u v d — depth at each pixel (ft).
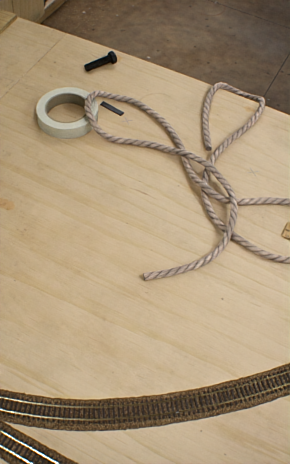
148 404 2.739
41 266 3.153
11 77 3.981
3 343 2.893
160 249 3.248
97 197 3.429
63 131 3.624
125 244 3.256
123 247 3.244
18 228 3.283
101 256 3.206
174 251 3.244
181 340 2.949
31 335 2.926
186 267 3.148
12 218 3.319
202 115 3.846
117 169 3.554
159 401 2.733
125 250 3.234
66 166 3.550
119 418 2.685
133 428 2.683
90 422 2.677
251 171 3.594
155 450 2.632
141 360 2.880
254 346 2.946
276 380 2.823
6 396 2.724
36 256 3.186
